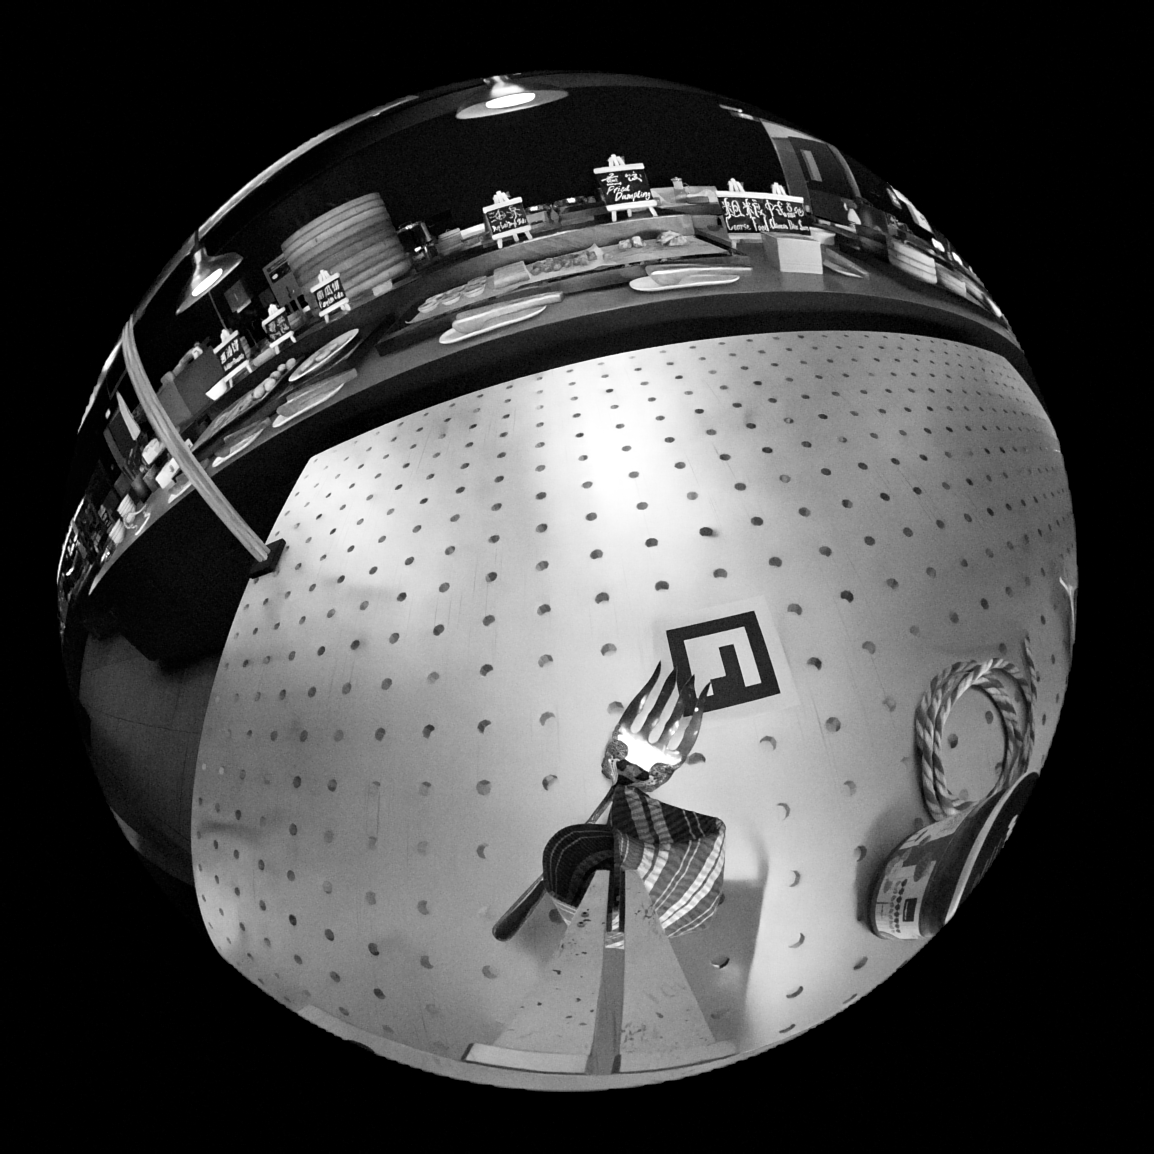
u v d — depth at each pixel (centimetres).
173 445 37.1
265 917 23.8
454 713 34.4
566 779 29.0
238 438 90.7
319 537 56.3
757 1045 10.5
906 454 38.3
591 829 18.2
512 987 19.5
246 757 36.2
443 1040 15.7
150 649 170.9
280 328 115.8
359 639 42.2
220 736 38.9
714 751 27.5
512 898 24.2
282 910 24.5
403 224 243.8
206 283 68.6
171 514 98.4
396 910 24.5
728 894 21.1
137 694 185.6
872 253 76.9
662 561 38.4
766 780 25.2
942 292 60.3
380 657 40.0
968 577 27.7
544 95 50.6
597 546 41.4
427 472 57.6
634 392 57.0
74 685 256.2
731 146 194.5
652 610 35.7
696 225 128.1
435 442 62.4
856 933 15.5
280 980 17.9
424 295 114.5
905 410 42.8
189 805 122.5
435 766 31.8
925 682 24.7
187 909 55.1
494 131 192.6
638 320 74.6
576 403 58.6
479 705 34.4
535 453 53.3
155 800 126.3
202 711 155.9
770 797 24.4
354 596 46.4
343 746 34.8
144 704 176.0
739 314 72.2
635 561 39.2
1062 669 15.6
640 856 17.0
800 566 34.3
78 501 343.3
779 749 26.2
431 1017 17.6
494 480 52.1
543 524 45.2
